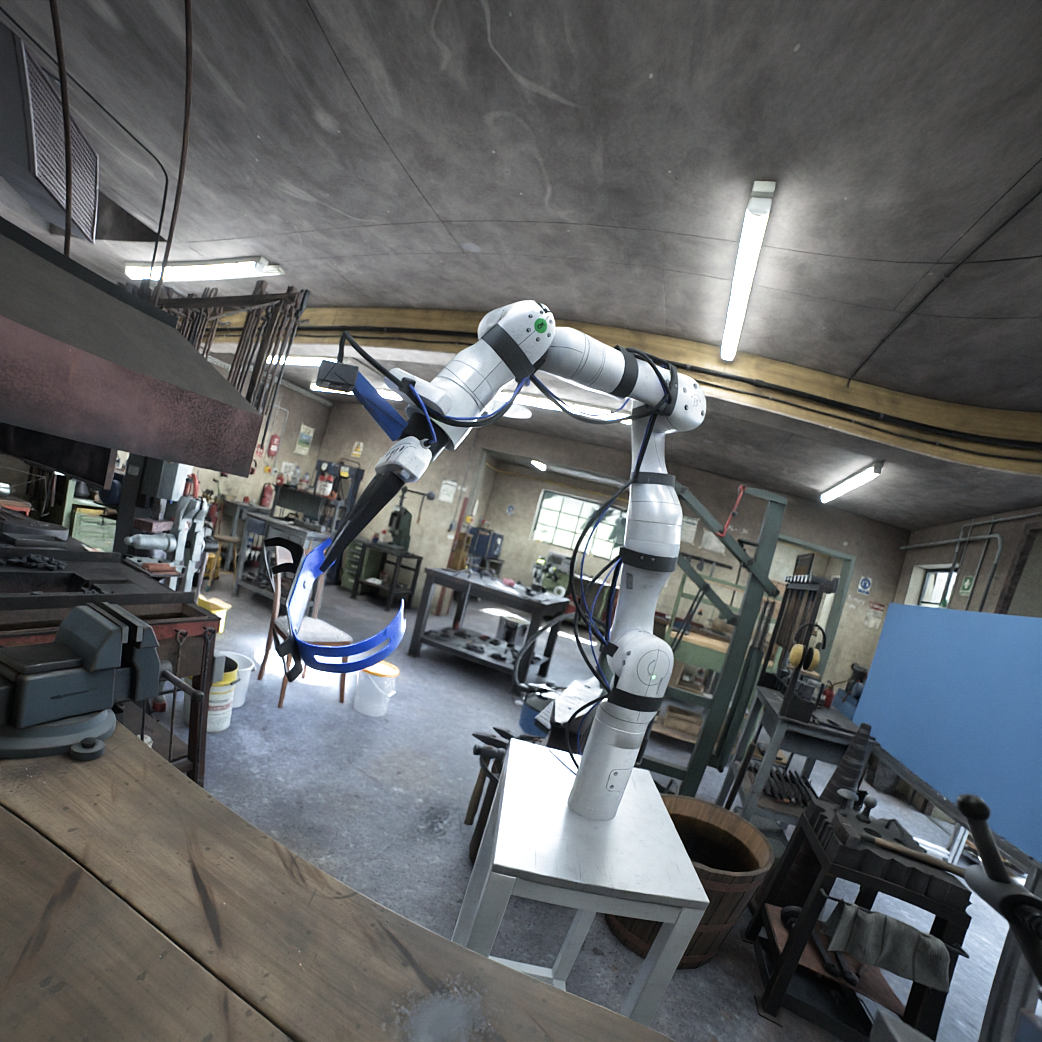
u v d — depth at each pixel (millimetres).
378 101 1353
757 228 1389
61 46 1331
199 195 2068
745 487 2365
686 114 1161
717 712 2475
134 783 509
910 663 2047
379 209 1957
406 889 1587
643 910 623
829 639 5265
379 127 1453
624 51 1059
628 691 784
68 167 1354
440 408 490
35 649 524
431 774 2518
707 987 1377
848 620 5169
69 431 924
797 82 1040
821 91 1047
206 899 394
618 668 810
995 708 1434
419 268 2512
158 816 474
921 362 1922
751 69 1035
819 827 1470
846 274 1566
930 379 2023
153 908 367
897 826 1379
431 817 2115
